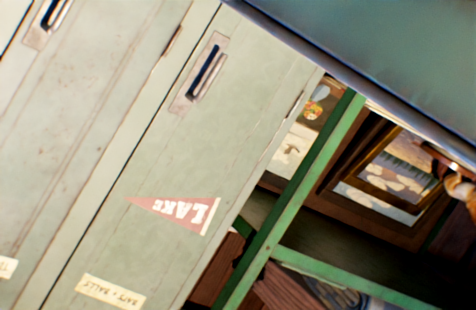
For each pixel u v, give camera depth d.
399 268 2.850
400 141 2.851
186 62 2.003
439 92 0.195
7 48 1.821
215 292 3.027
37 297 2.056
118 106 1.968
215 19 1.991
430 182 2.994
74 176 1.984
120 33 1.910
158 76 1.985
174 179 2.094
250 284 2.304
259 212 2.507
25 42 1.829
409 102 0.199
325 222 2.876
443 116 0.192
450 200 3.174
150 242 2.128
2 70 1.832
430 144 2.638
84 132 1.956
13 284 2.016
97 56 1.907
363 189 2.909
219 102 2.071
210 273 2.990
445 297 2.828
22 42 1.826
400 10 0.209
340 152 2.891
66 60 1.881
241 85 2.079
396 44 0.206
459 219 3.388
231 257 3.003
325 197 2.902
